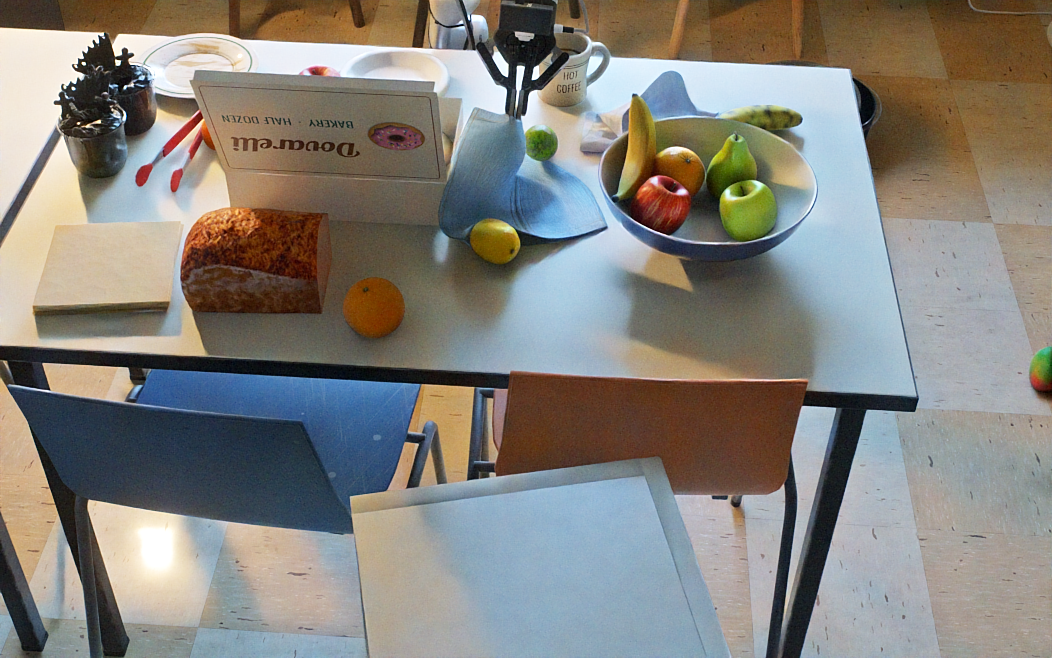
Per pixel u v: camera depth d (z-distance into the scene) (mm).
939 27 3753
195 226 1721
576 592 1399
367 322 1662
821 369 1680
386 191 1844
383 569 1416
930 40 3701
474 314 1744
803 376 1670
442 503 1483
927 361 2765
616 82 2155
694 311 1756
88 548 1943
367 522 1462
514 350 1696
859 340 1720
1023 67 3606
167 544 2389
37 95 2101
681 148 1857
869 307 1767
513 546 1441
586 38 2078
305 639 2248
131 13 3736
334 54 2203
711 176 1862
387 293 1667
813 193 1794
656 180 1803
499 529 1458
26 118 2054
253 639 2247
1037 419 2650
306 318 1733
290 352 1687
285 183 1846
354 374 1680
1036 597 2336
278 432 1527
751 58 3617
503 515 1472
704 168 1923
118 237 1815
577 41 2095
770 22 3758
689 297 1776
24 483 2487
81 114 1913
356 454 1945
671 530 1461
